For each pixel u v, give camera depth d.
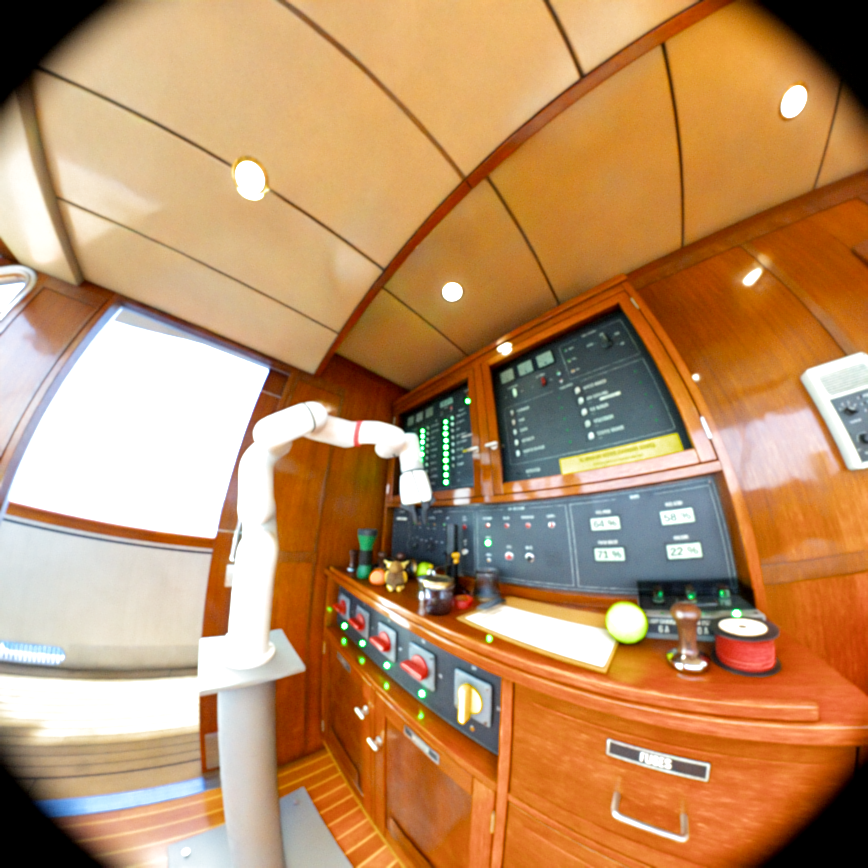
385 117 0.273
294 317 0.740
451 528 0.744
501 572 0.630
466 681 0.330
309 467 0.937
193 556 0.982
